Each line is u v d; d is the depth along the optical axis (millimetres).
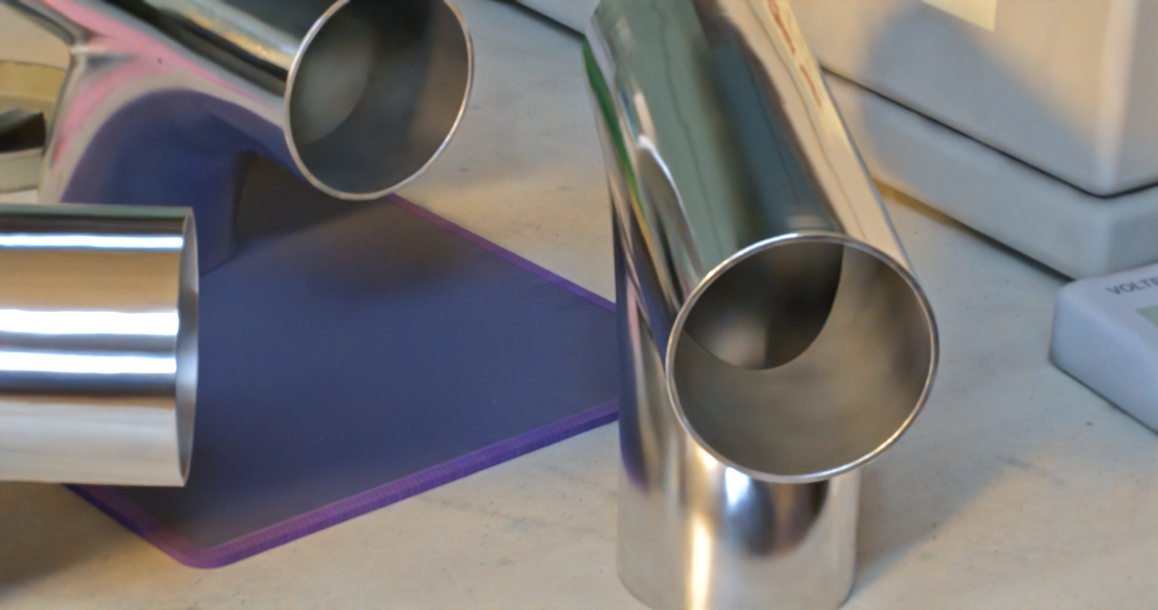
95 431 558
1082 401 745
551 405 727
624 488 653
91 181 760
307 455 699
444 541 672
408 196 841
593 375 742
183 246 594
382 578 657
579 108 904
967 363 762
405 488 687
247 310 766
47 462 564
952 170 816
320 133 730
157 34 713
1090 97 769
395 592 652
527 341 757
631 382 649
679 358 620
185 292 601
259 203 826
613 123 670
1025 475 710
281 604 645
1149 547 682
